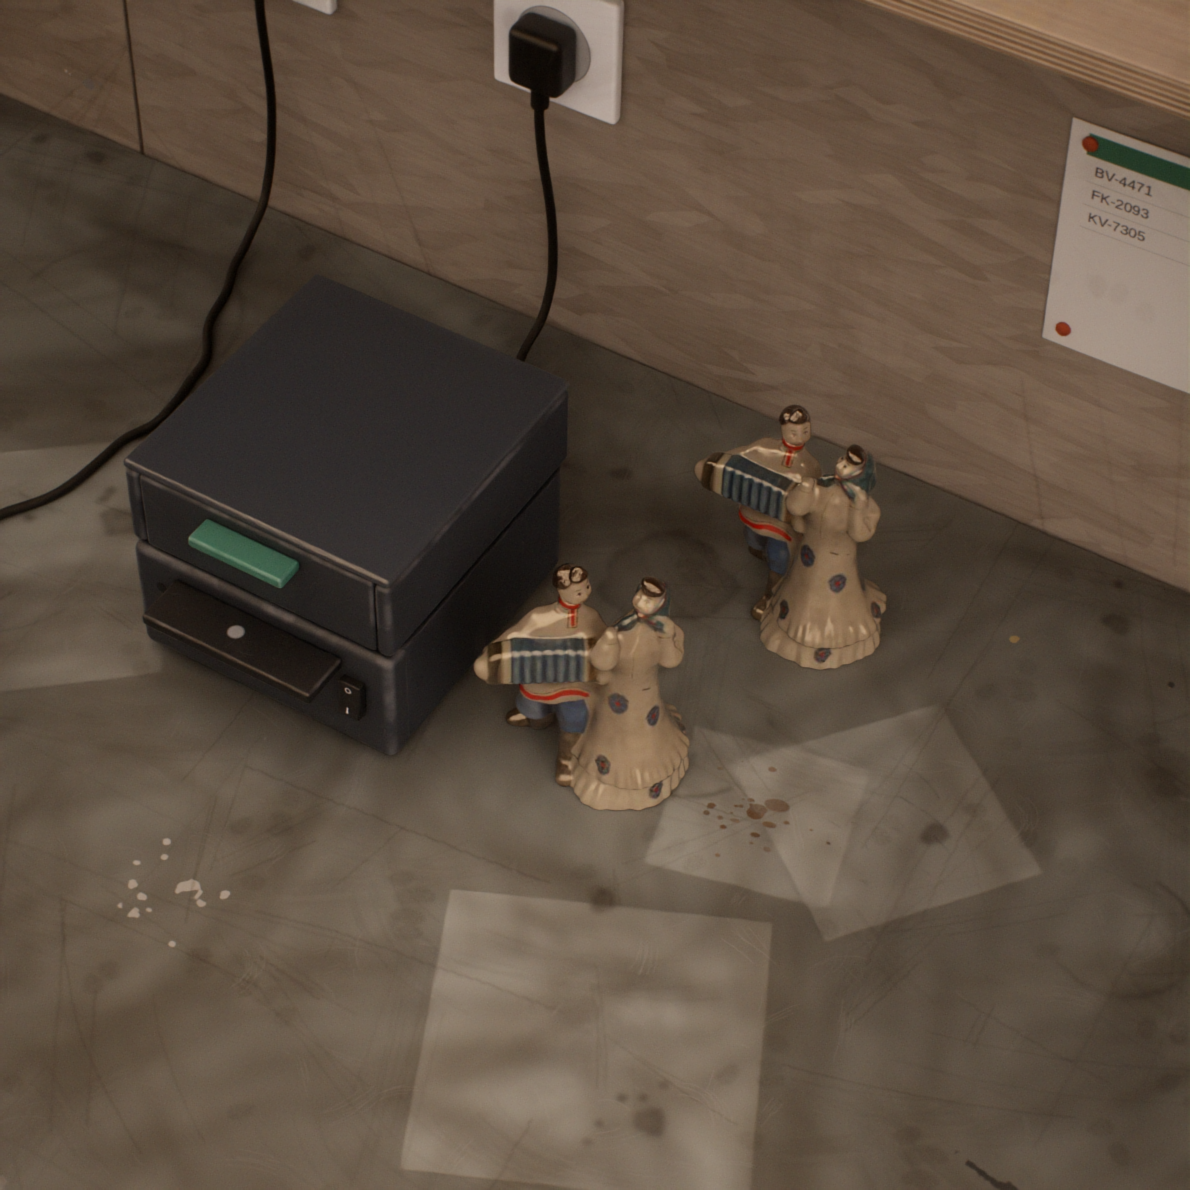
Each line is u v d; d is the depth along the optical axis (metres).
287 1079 1.404
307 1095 1.398
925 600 1.634
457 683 1.583
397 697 1.504
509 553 1.561
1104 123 1.463
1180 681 1.595
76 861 1.493
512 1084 1.405
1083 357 1.573
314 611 1.485
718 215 1.653
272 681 1.486
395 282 1.813
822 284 1.644
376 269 1.821
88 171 1.883
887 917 1.480
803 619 1.580
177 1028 1.424
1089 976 1.457
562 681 1.471
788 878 1.496
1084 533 1.661
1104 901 1.489
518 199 1.735
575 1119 1.392
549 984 1.446
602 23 1.591
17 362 1.755
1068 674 1.597
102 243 1.833
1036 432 1.629
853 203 1.591
